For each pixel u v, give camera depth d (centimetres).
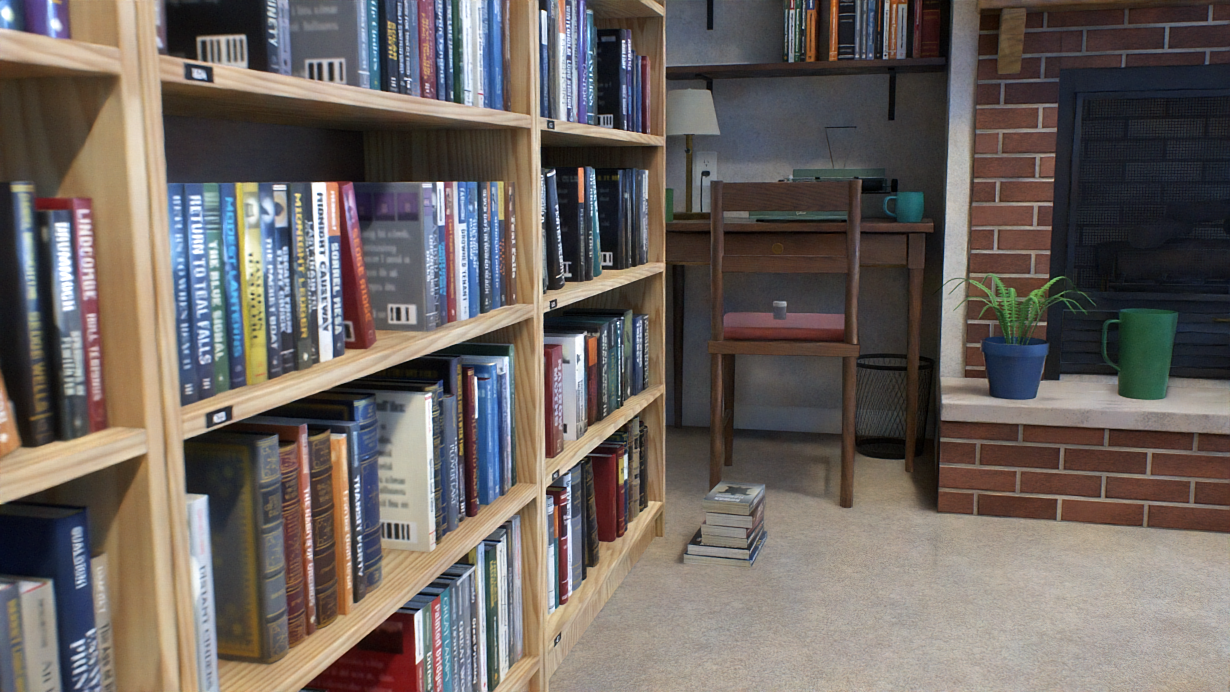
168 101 111.2
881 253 325.4
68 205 84.0
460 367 157.9
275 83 104.0
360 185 143.7
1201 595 234.0
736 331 301.8
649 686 193.1
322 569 121.6
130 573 90.6
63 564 83.9
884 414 379.7
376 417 133.3
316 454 119.6
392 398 145.5
